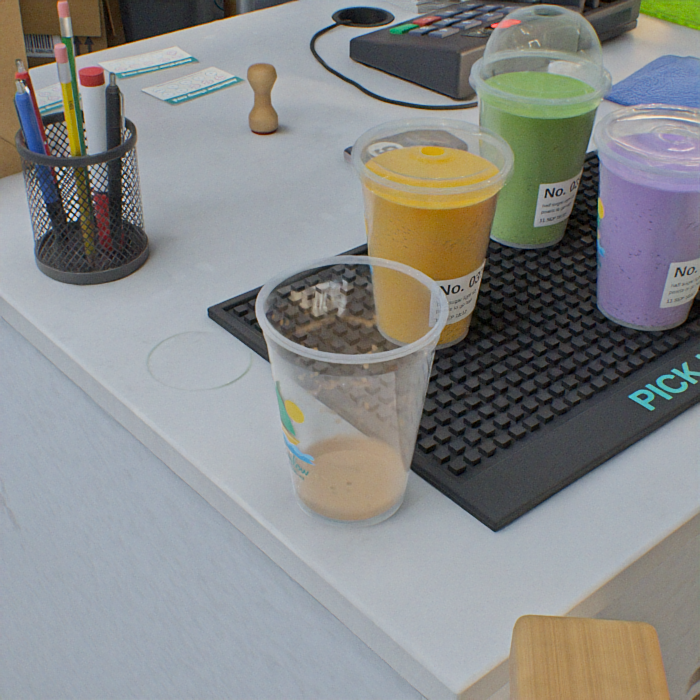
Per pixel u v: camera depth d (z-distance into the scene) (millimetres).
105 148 784
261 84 984
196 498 710
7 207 893
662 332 743
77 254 786
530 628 402
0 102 905
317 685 676
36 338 767
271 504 615
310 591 590
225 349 735
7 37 884
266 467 640
